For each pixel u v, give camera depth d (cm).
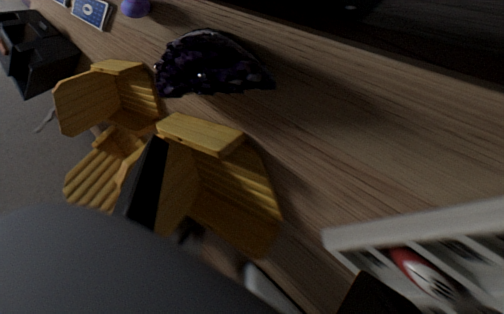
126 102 23.7
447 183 9.1
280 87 13.3
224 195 16.0
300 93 12.5
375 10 61.2
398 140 10.0
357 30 33.5
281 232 14.0
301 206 13.1
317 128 12.1
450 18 52.4
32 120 32.6
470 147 8.6
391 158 10.2
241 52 12.4
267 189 13.8
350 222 11.5
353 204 11.3
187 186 16.5
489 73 20.4
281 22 13.7
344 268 11.8
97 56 28.4
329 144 11.8
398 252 9.6
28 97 27.9
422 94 9.3
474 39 50.4
